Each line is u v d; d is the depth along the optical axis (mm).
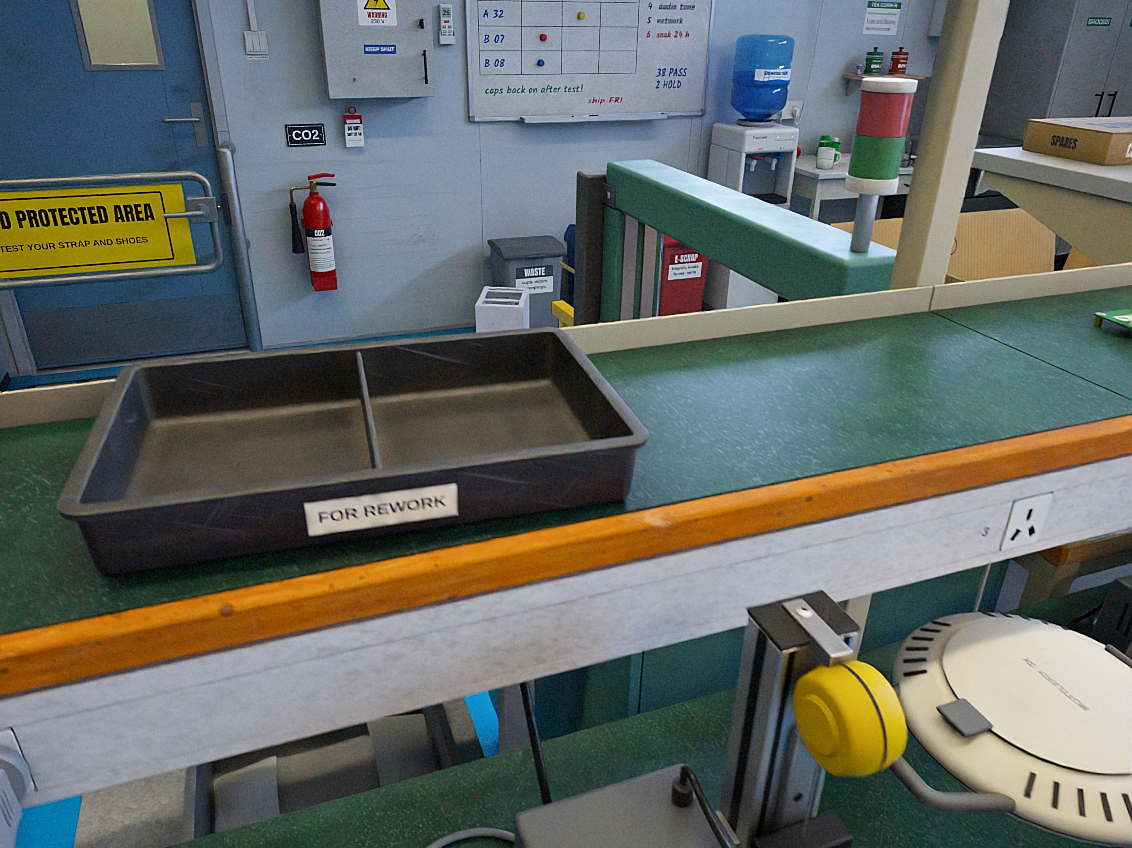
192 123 3375
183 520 363
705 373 585
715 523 429
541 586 411
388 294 3928
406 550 390
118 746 366
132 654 345
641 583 434
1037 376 589
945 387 569
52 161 3264
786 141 3906
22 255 2820
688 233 1143
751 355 616
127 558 365
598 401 466
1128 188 900
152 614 347
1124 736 478
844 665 375
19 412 495
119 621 343
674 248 3973
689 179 1235
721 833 420
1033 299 747
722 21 3921
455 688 420
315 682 388
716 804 776
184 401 497
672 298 4103
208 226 3562
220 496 357
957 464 477
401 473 377
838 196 4000
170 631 347
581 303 1479
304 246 3700
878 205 4632
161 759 377
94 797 1346
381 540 397
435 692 417
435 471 381
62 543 391
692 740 844
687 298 4134
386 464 457
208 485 434
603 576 422
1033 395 559
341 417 508
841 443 493
